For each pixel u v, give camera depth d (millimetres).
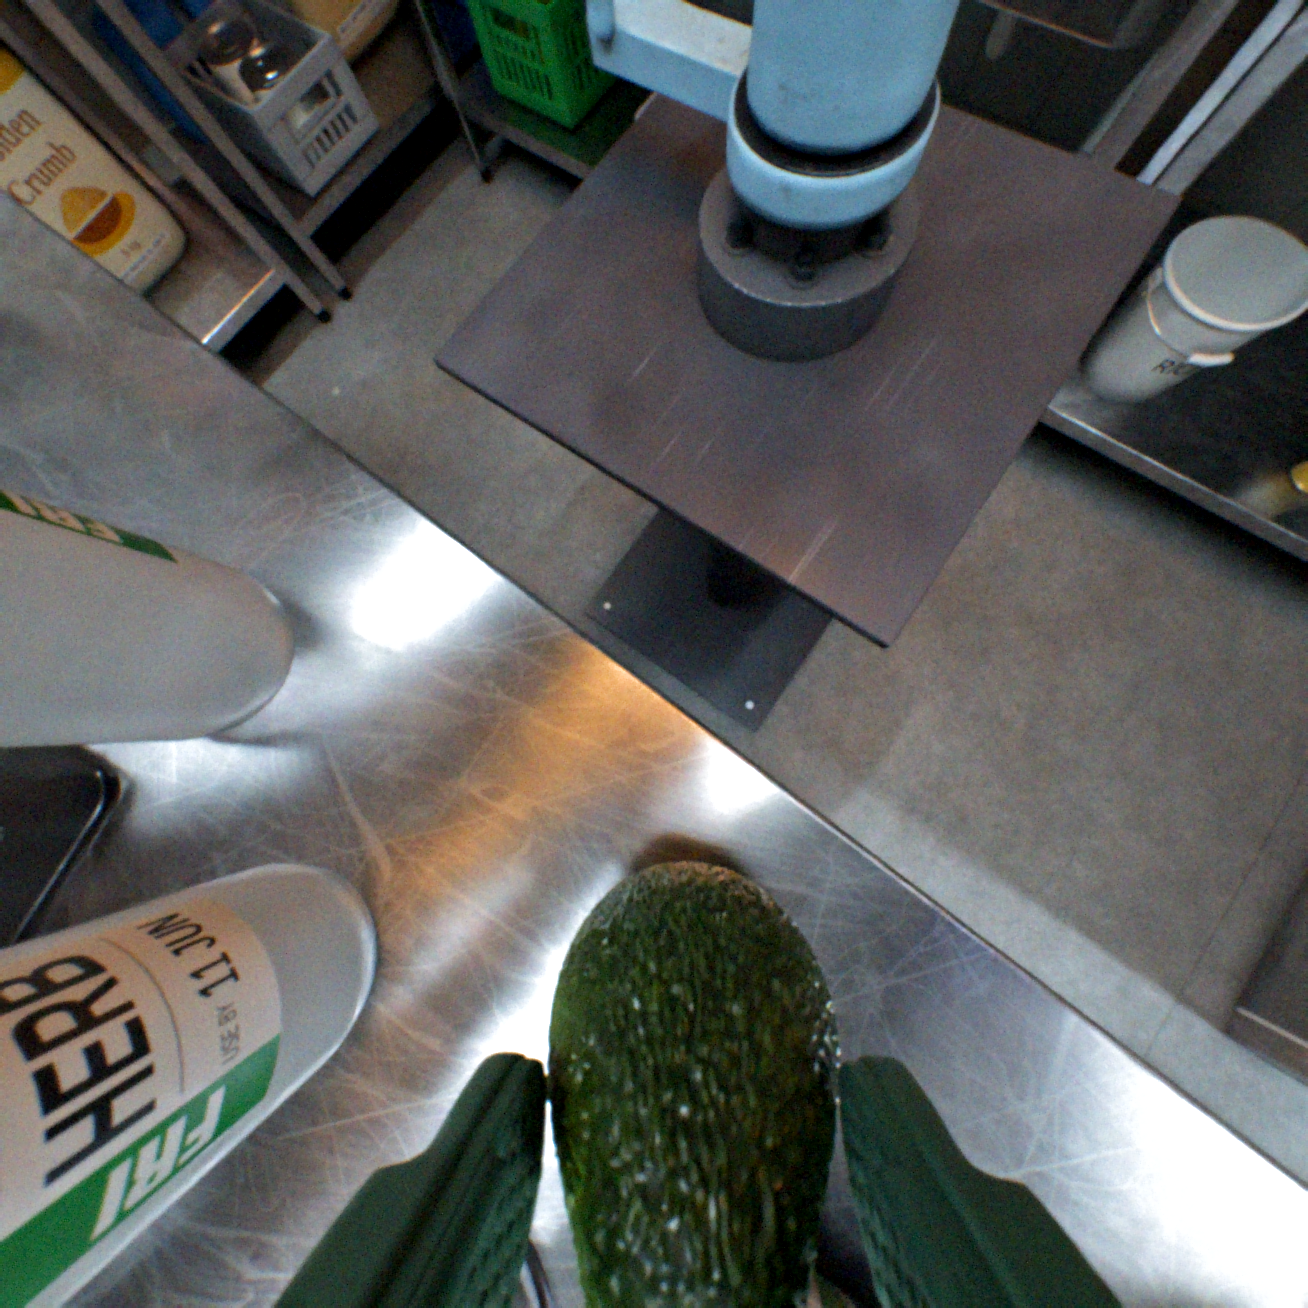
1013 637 1017
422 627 169
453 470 1215
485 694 162
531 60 1056
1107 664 991
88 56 808
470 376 343
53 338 211
